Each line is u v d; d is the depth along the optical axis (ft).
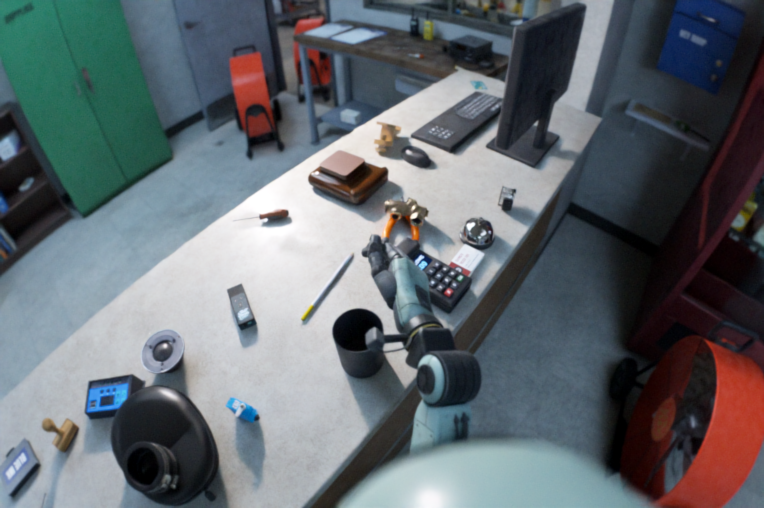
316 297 2.564
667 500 2.896
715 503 2.625
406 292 1.905
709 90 4.247
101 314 2.477
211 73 9.720
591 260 7.190
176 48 9.403
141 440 1.657
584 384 5.492
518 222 3.063
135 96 7.937
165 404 1.788
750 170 3.085
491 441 0.511
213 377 2.191
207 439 1.742
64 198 8.639
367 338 1.589
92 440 1.848
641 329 5.282
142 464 1.584
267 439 1.952
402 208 2.944
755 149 3.080
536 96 3.091
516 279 5.474
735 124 4.181
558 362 5.774
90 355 2.243
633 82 5.535
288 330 2.423
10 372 5.371
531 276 6.952
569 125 4.178
